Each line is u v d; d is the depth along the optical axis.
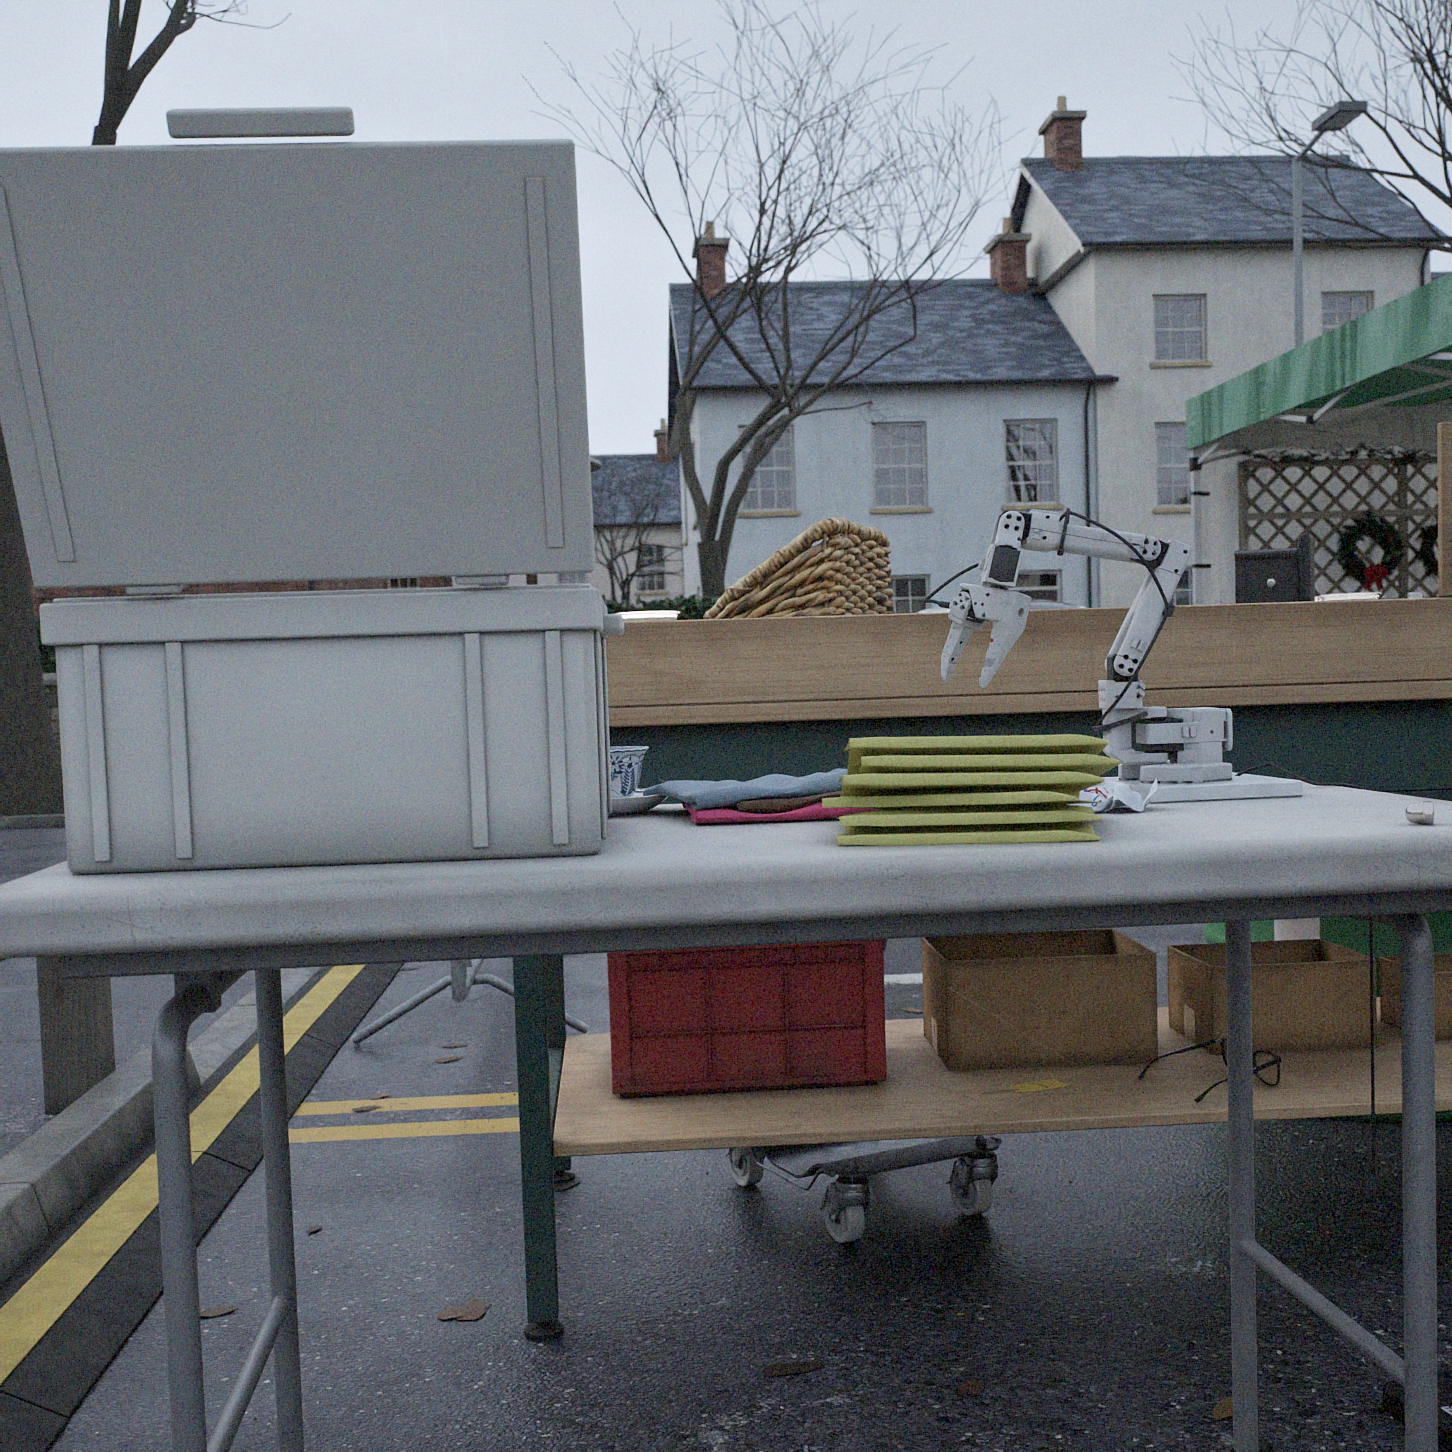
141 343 1.111
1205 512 8.878
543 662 1.220
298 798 1.216
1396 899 1.239
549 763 1.225
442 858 1.226
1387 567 8.757
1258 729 2.154
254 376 1.126
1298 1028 2.498
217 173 1.068
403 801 1.220
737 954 2.347
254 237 1.086
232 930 1.097
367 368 1.128
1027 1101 2.261
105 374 1.119
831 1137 2.150
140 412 1.131
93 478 1.149
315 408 1.138
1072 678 2.098
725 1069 2.355
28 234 1.077
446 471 1.162
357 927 1.106
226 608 1.200
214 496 1.160
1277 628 2.113
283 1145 1.601
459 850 1.225
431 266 1.101
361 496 1.167
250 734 1.212
